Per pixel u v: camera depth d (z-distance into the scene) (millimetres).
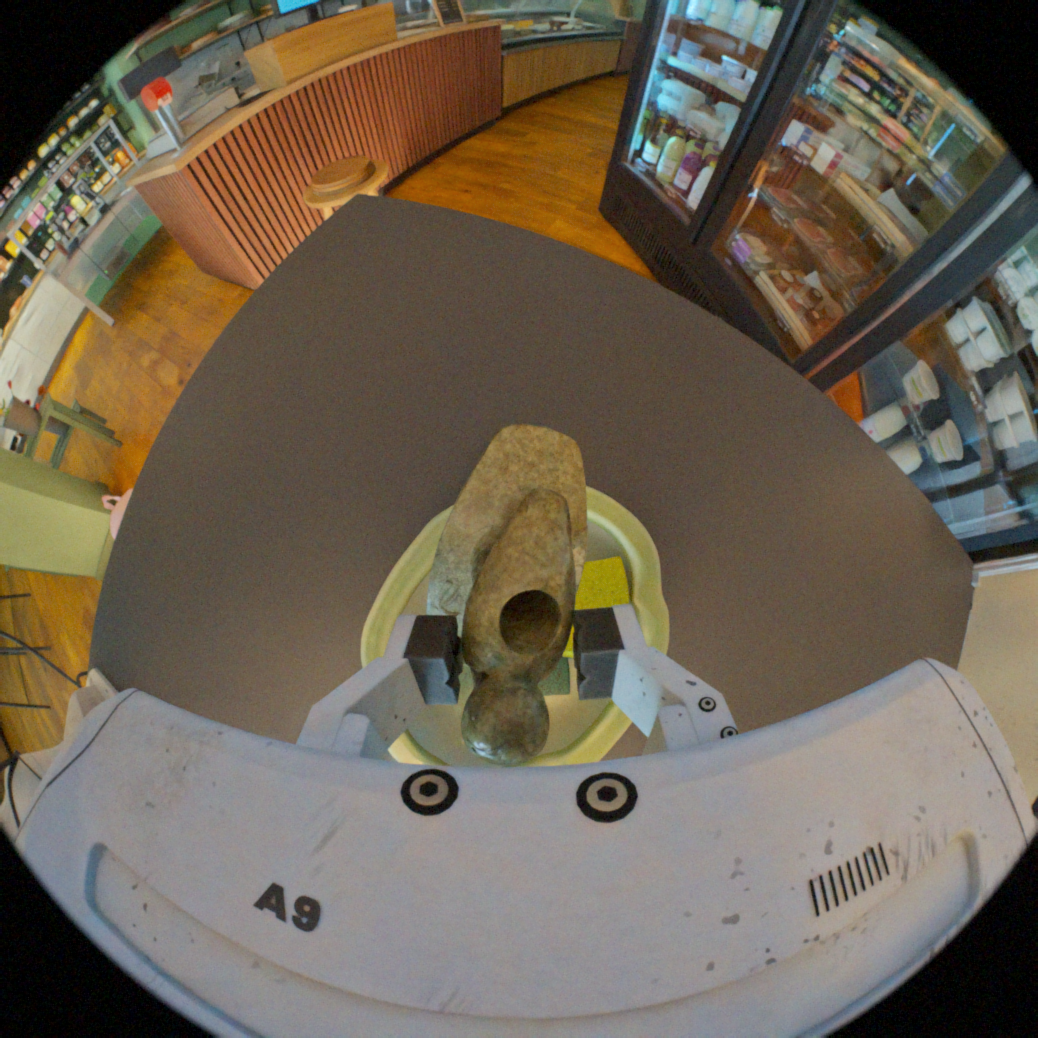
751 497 322
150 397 1251
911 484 337
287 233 1137
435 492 314
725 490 323
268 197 913
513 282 359
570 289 360
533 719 75
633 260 1429
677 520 316
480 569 95
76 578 1046
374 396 329
